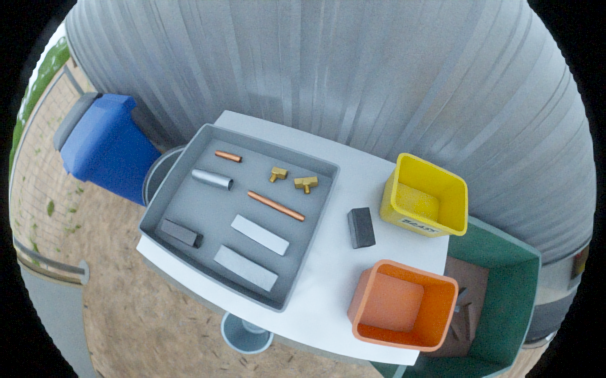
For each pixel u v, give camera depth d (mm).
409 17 270
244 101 698
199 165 589
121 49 567
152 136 1493
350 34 365
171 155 1005
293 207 539
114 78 826
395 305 428
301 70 513
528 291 510
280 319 418
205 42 498
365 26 322
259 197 527
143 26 419
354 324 314
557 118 180
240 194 551
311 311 428
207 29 448
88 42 471
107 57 620
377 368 545
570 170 203
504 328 545
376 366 561
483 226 620
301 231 511
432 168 471
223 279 427
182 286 1129
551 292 845
